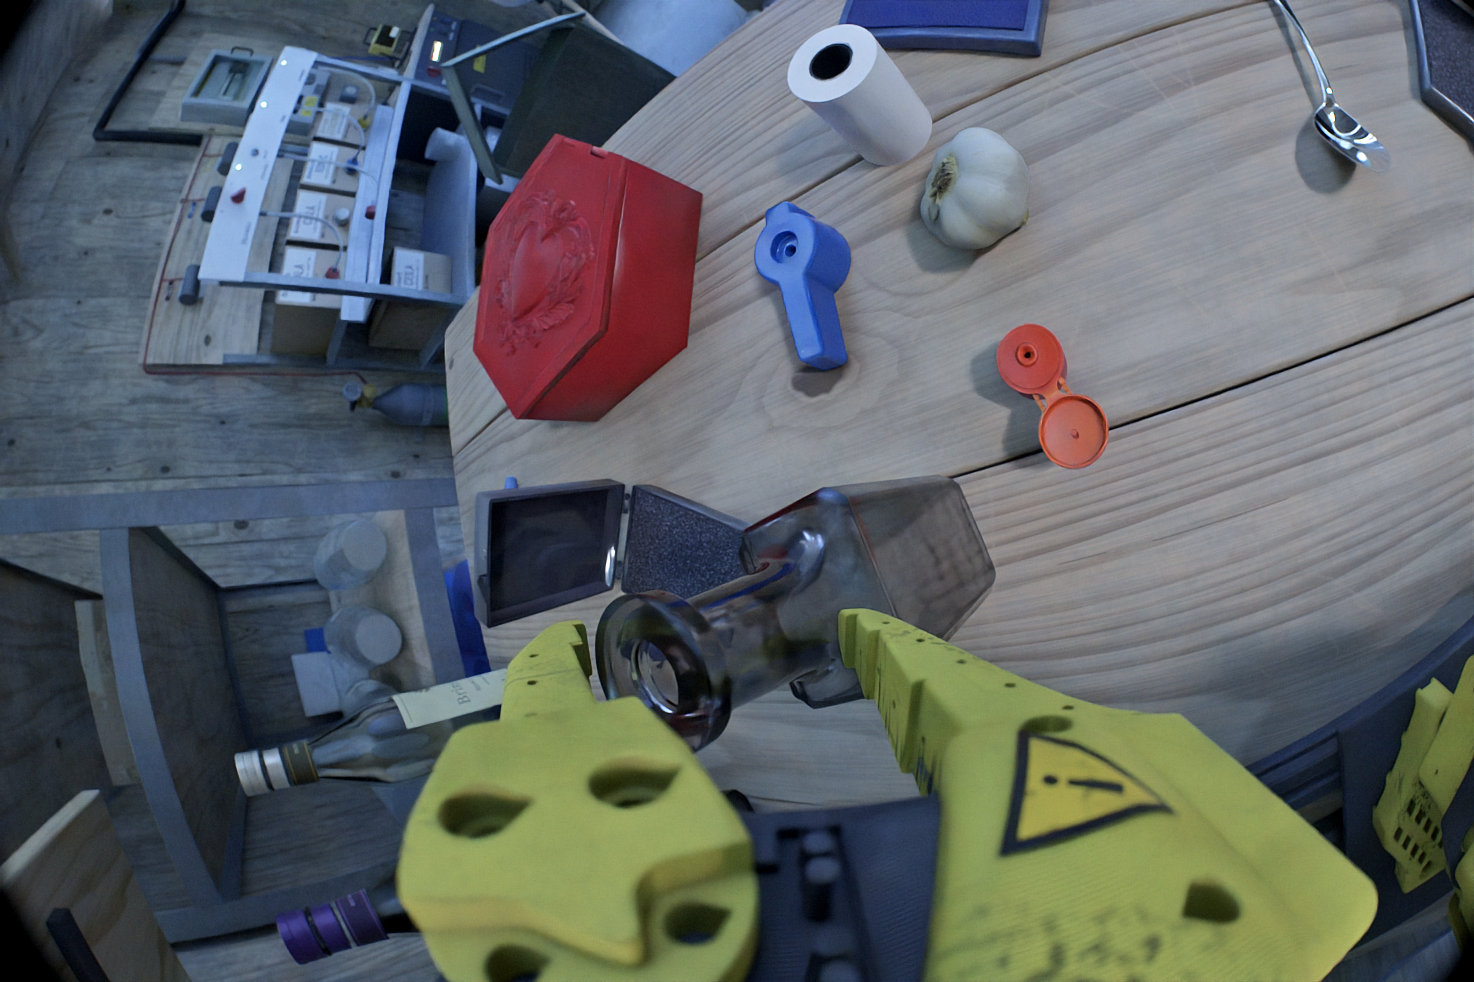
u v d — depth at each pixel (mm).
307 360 1240
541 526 258
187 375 916
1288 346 112
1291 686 109
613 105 1300
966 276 189
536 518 254
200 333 940
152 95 637
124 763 194
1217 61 105
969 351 190
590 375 271
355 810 579
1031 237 171
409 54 1364
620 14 1713
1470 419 54
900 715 70
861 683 90
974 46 167
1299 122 89
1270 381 118
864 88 153
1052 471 173
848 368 223
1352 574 95
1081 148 152
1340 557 99
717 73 263
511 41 969
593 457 336
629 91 1297
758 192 249
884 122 172
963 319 191
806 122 228
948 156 159
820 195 227
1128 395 153
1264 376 127
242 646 931
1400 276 72
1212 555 134
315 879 349
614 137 324
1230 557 130
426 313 1373
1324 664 100
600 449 331
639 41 1621
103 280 629
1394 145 58
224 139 972
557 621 375
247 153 760
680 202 259
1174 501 144
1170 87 122
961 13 160
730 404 264
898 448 211
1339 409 99
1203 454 137
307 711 677
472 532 470
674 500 274
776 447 248
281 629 1046
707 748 284
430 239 1601
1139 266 146
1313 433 107
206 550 907
